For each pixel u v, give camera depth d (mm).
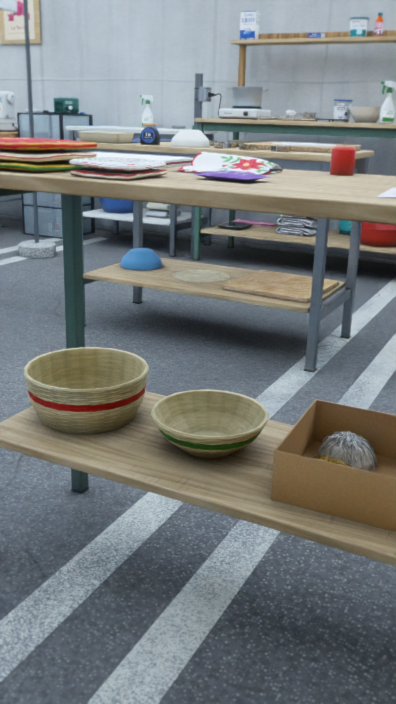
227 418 1361
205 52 4740
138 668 1165
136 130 4419
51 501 1658
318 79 4443
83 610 1298
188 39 4766
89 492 1702
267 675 1160
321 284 2449
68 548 1481
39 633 1237
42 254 4395
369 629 1271
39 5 5232
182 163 1329
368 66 4287
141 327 3033
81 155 1139
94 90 5219
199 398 1376
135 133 4451
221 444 1196
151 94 5011
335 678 1158
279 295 2611
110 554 1464
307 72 4460
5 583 1366
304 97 4513
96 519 1590
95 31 5079
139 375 1449
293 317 3255
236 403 1364
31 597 1328
